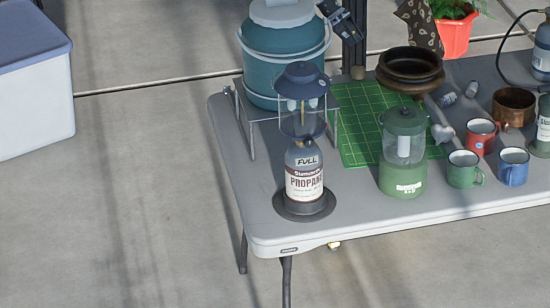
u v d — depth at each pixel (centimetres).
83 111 464.0
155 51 505.6
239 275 372.4
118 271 375.9
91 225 398.0
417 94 321.0
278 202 285.4
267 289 366.0
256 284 368.3
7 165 431.9
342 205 284.2
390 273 370.5
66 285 370.3
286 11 284.0
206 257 380.9
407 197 284.7
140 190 415.2
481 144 297.9
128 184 418.7
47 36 428.6
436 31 332.3
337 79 337.5
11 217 403.2
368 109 322.0
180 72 488.6
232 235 390.7
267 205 285.3
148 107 464.8
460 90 330.0
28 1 455.9
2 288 369.6
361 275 370.3
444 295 360.1
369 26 519.3
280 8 285.5
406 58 337.8
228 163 302.0
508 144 305.0
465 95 327.5
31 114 429.4
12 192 416.5
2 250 387.0
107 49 509.1
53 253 385.0
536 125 297.7
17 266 379.3
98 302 362.7
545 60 328.1
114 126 453.3
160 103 467.2
